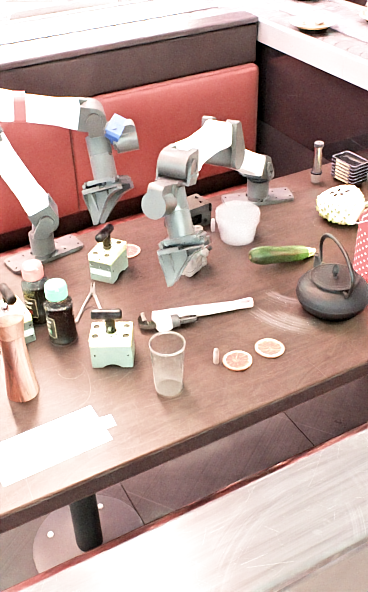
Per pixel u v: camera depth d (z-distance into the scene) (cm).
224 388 138.3
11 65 205.4
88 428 130.1
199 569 70.2
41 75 211.4
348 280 151.5
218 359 143.6
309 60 219.4
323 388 140.9
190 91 234.8
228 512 75.6
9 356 131.3
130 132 163.2
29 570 189.8
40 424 132.1
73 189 232.8
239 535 73.3
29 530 200.0
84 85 219.5
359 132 211.4
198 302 161.5
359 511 75.1
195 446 130.8
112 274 167.3
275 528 73.8
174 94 232.6
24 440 128.9
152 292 165.4
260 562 70.6
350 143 216.7
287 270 170.8
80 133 223.4
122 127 161.8
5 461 124.9
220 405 134.5
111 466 123.4
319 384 139.5
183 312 155.0
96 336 141.6
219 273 170.8
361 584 79.6
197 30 227.8
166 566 70.6
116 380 141.2
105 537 195.7
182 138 242.4
